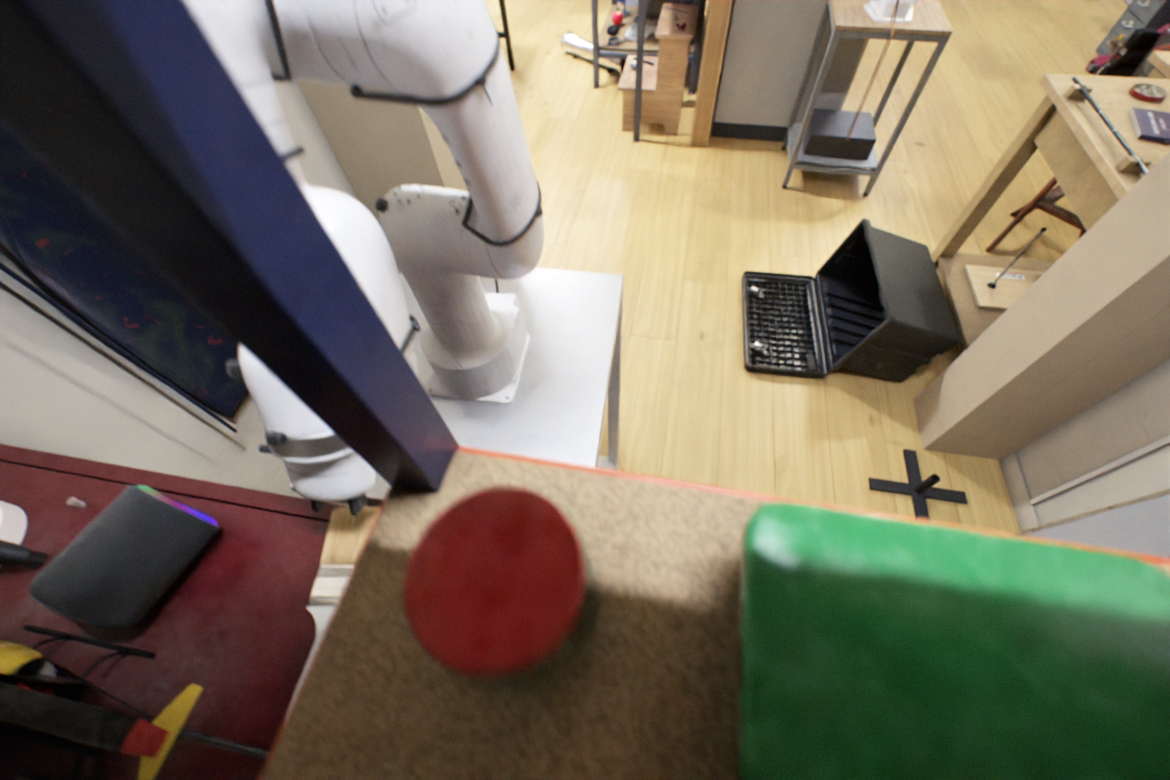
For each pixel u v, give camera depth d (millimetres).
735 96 2508
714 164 2559
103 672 417
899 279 1618
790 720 162
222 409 847
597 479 281
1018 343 1245
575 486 279
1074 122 1248
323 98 942
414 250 460
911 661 171
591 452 609
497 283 776
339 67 285
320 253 159
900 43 3309
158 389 746
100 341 660
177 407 780
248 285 139
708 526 264
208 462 849
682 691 222
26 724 307
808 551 193
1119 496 1170
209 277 139
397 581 252
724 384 1772
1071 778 152
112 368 679
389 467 257
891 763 155
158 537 415
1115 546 1066
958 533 195
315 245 156
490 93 304
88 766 381
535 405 650
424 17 255
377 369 200
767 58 2340
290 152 271
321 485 395
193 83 111
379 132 982
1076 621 177
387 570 255
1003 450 1528
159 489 518
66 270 610
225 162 122
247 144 127
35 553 464
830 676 169
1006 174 1558
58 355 616
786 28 2226
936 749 157
